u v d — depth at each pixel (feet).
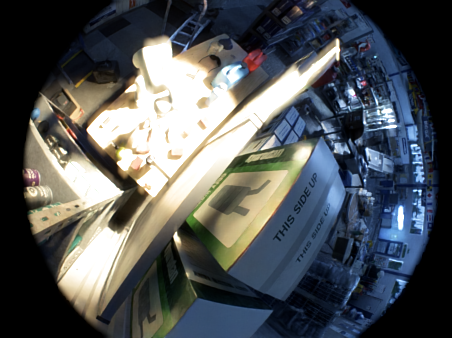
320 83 2.872
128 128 2.699
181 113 3.191
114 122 2.550
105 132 2.463
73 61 3.415
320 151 1.257
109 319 0.857
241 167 2.163
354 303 17.101
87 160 2.054
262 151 2.086
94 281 1.525
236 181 1.892
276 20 4.665
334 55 1.230
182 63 3.201
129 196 4.758
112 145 2.423
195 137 3.354
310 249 1.194
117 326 1.050
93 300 1.205
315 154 1.222
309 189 1.148
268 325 3.766
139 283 1.627
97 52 4.016
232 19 7.421
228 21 7.268
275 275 0.958
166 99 1.756
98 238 2.871
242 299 1.024
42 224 0.377
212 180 1.537
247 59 3.324
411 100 15.245
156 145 2.974
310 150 1.262
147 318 0.882
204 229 1.473
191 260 1.355
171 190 2.539
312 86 3.091
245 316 0.879
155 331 0.685
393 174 27.831
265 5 9.319
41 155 0.766
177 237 1.847
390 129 17.360
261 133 3.492
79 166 1.925
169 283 1.074
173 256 1.384
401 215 20.372
